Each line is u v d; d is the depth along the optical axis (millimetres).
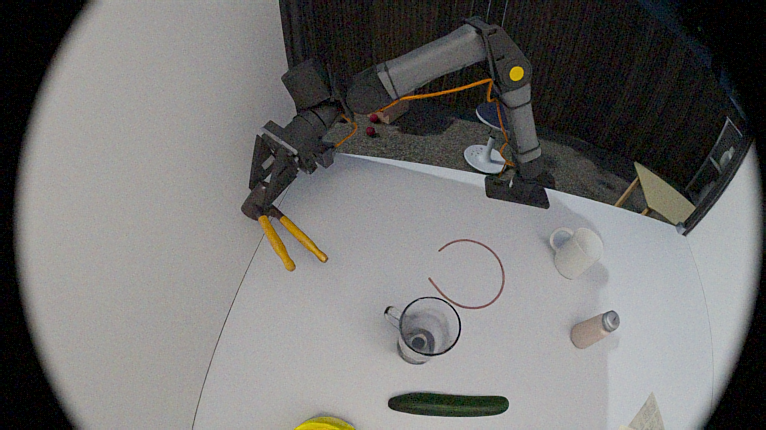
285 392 360
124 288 199
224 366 371
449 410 324
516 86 363
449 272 510
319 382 376
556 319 445
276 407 342
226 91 332
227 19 268
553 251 545
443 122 2354
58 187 98
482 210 611
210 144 331
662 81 1414
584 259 436
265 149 398
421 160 1986
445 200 625
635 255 539
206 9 220
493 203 627
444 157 2024
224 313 421
